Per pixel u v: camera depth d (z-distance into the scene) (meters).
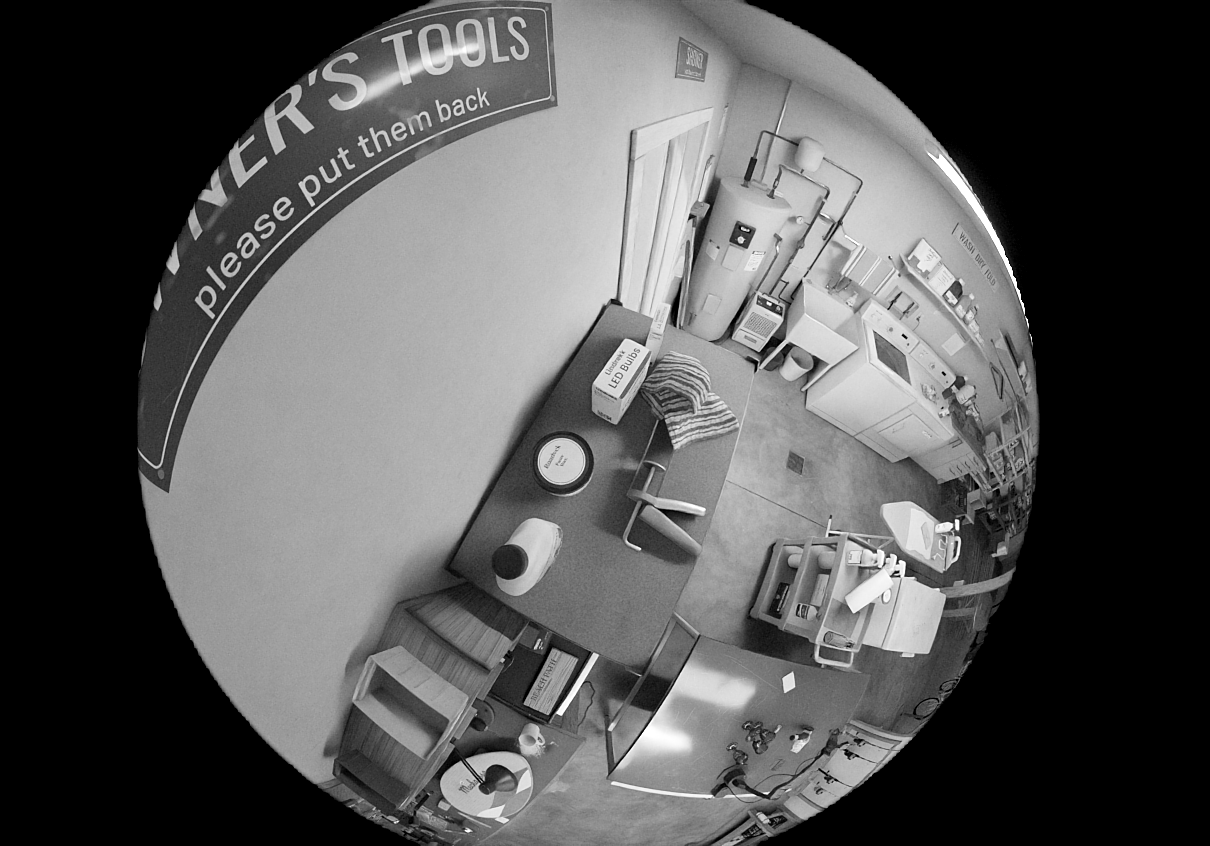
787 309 2.371
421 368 0.258
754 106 0.997
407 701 0.280
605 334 0.665
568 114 0.226
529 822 0.888
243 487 0.110
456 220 0.205
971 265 0.621
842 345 1.758
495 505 0.515
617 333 0.666
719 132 1.066
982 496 1.348
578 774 1.224
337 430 0.188
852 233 1.378
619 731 1.411
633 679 1.595
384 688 0.285
